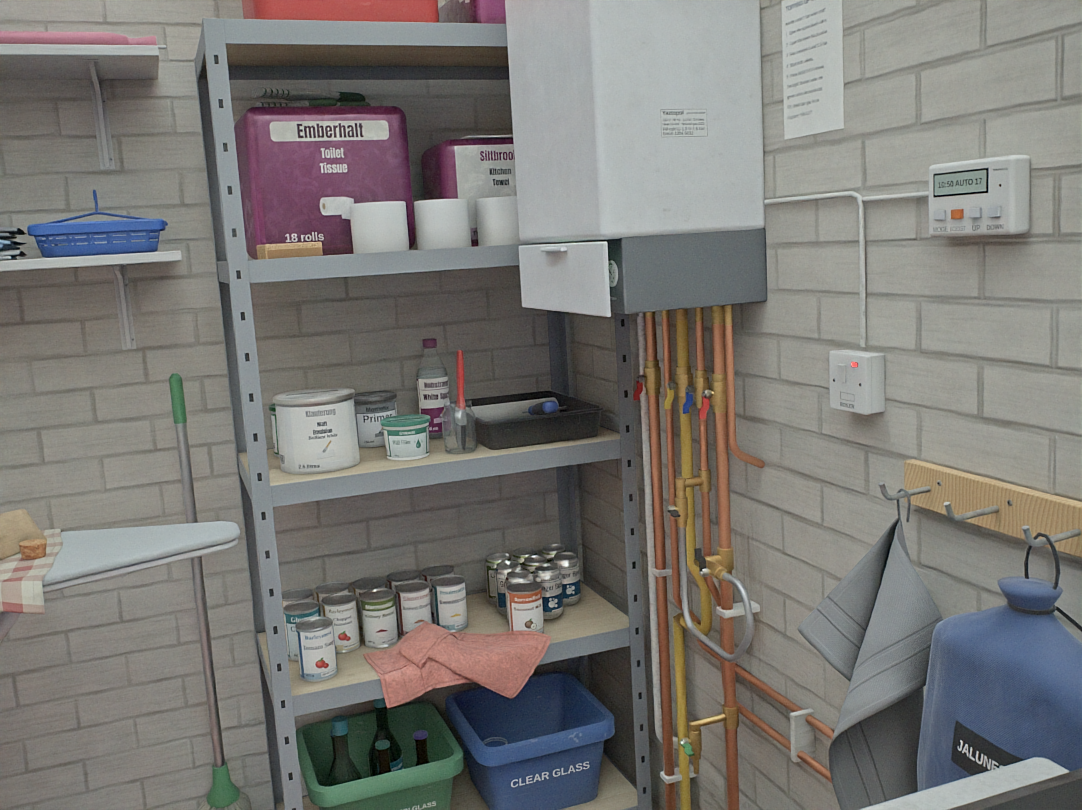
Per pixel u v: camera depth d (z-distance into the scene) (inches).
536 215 73.13
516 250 81.19
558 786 91.06
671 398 74.77
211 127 86.61
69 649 88.22
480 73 94.09
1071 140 44.45
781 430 68.03
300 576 94.58
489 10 79.38
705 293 66.05
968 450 52.22
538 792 90.43
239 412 90.31
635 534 88.08
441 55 87.52
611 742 102.75
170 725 92.06
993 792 37.44
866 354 57.31
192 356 88.84
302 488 77.49
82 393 86.09
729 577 67.56
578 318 98.77
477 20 79.75
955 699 46.61
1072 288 45.24
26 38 73.44
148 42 78.81
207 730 93.29
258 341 90.66
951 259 51.89
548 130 69.25
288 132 79.80
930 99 52.04
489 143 85.70
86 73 80.70
